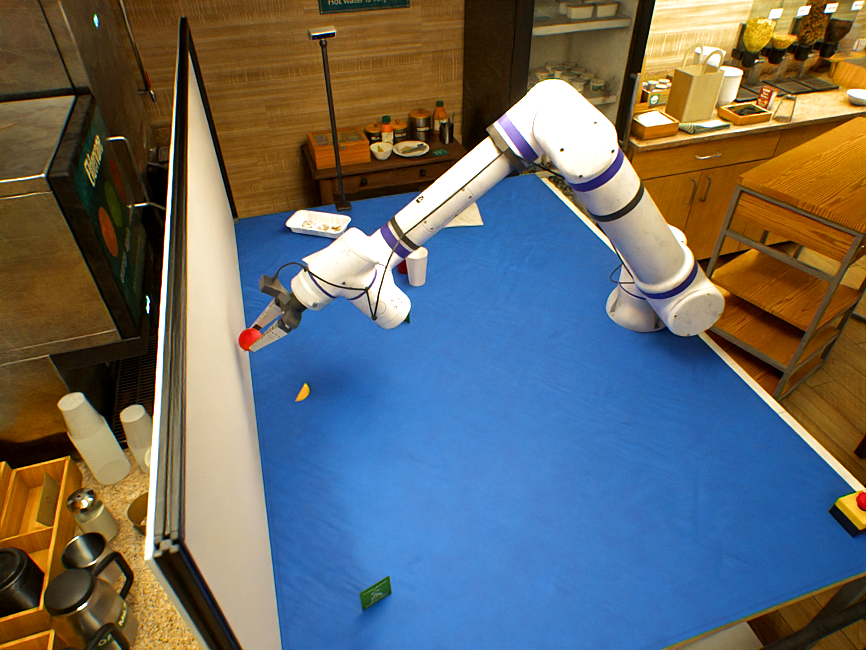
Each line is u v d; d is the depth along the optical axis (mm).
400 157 2851
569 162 1190
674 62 3376
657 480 1380
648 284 1502
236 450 1060
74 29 1272
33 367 1196
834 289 2254
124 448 1418
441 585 1190
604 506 1327
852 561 1225
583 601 1164
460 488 1365
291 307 1342
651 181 2991
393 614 1146
